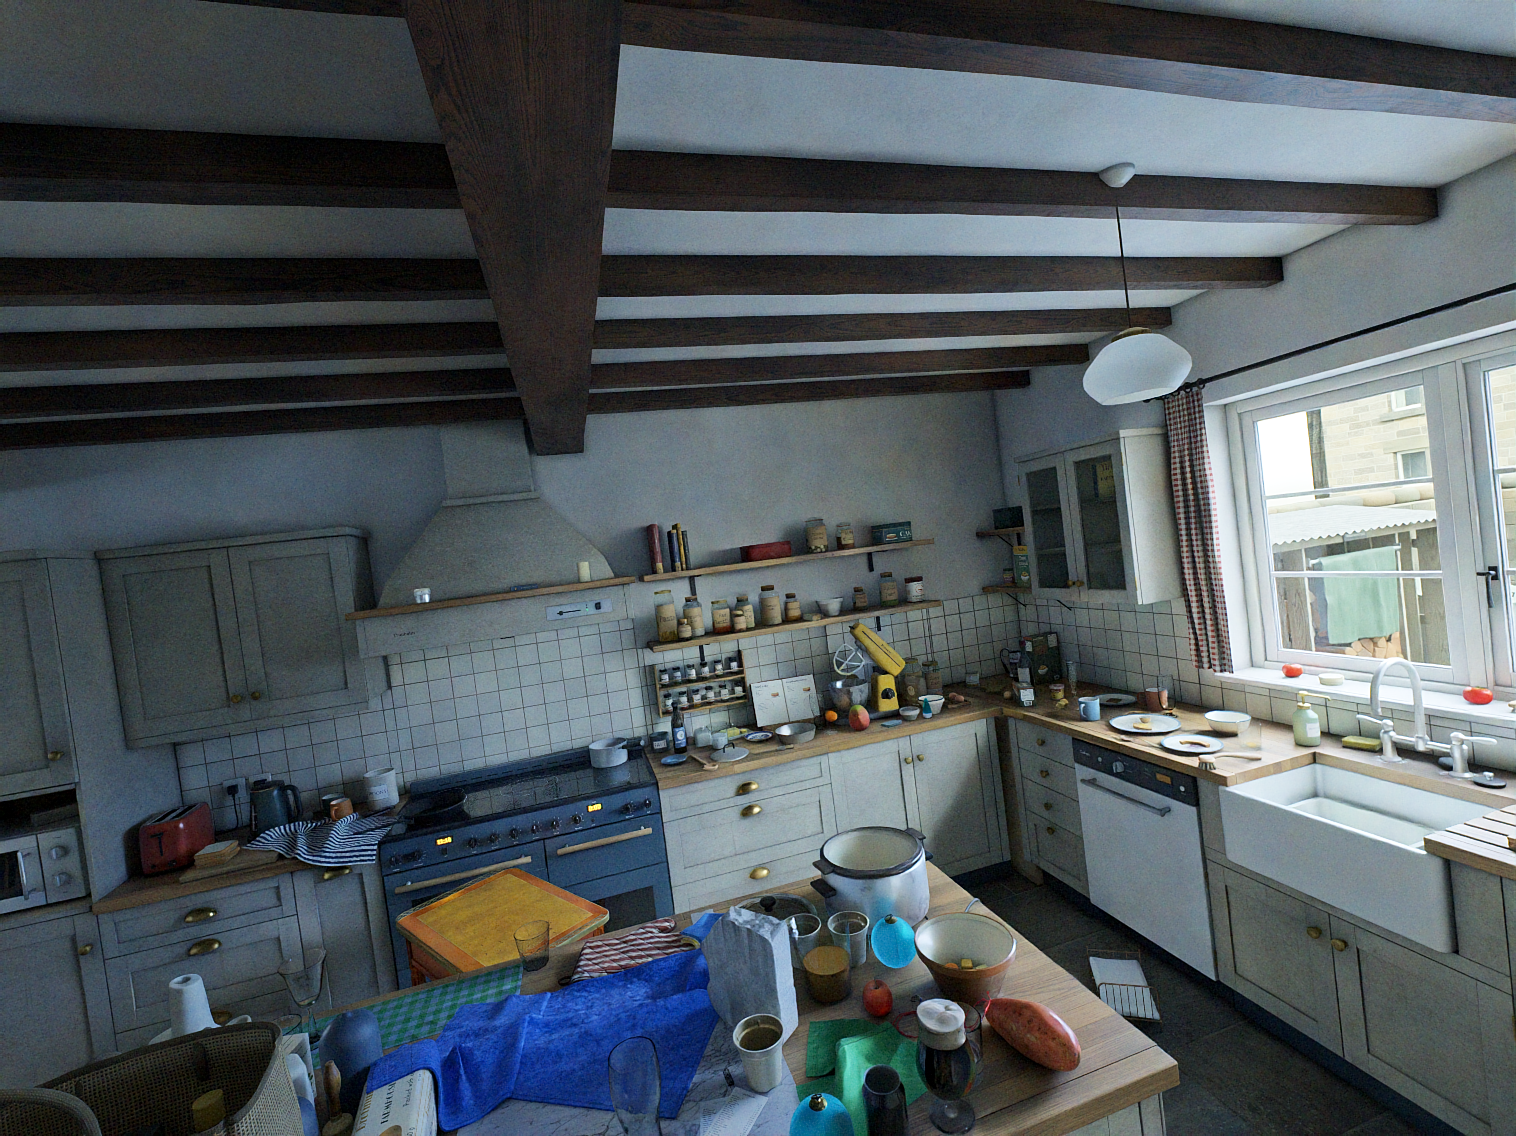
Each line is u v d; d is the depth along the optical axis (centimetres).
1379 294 214.8
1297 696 254.8
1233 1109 199.2
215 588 268.3
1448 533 220.1
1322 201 184.8
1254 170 173.0
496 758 325.7
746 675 361.4
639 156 132.3
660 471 350.8
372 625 267.8
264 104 108.1
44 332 178.0
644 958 154.9
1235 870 224.1
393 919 258.4
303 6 82.2
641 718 345.5
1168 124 146.7
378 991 258.7
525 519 304.3
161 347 185.2
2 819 269.1
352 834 263.2
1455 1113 172.3
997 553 407.7
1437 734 214.1
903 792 322.6
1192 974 253.9
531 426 268.5
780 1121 109.2
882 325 247.7
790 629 342.5
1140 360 155.8
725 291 187.3
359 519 311.3
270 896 249.1
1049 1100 107.0
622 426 345.6
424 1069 115.9
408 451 317.4
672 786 288.7
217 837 286.5
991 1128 103.3
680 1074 121.4
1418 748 208.4
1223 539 284.8
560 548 305.7
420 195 124.0
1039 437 373.7
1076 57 108.9
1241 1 112.5
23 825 248.8
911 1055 118.5
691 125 126.8
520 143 92.7
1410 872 172.0
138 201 115.3
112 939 235.0
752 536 364.4
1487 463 208.3
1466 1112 170.0
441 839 264.2
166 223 136.9
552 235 118.8
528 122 88.6
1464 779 197.4
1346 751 228.2
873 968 145.1
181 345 186.5
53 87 99.6
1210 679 289.4
